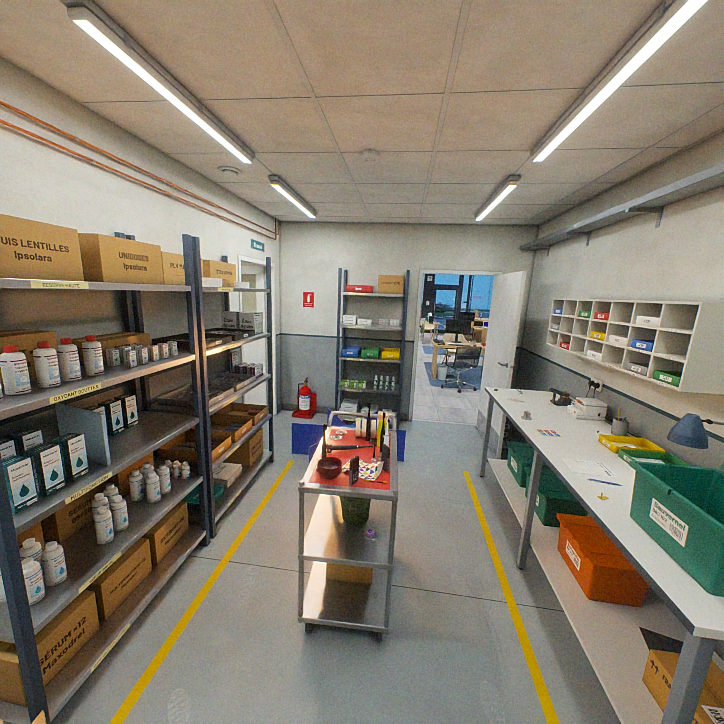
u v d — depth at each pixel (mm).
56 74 1448
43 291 1555
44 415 1596
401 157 2144
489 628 1767
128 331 1998
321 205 3429
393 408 4600
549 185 2561
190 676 1499
